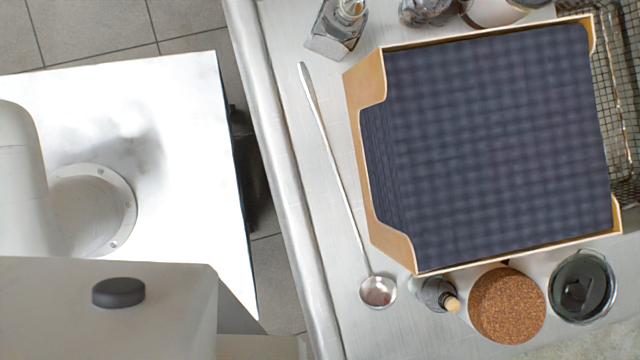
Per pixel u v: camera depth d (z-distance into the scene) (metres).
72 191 0.526
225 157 0.705
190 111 0.696
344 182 0.640
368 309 0.651
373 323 0.652
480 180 0.493
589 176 0.501
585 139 0.502
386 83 0.467
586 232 0.505
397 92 0.483
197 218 0.703
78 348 0.051
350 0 0.480
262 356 0.090
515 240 0.494
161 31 1.446
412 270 0.487
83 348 0.051
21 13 1.392
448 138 0.491
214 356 0.078
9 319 0.056
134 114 0.685
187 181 0.699
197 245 0.704
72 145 0.676
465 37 0.493
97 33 1.422
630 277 0.702
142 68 0.685
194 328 0.059
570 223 0.502
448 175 0.490
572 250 0.579
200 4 1.458
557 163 0.499
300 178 0.632
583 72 0.500
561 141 0.500
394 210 0.520
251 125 1.492
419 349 0.663
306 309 0.623
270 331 1.523
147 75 0.686
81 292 0.064
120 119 0.683
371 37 0.638
